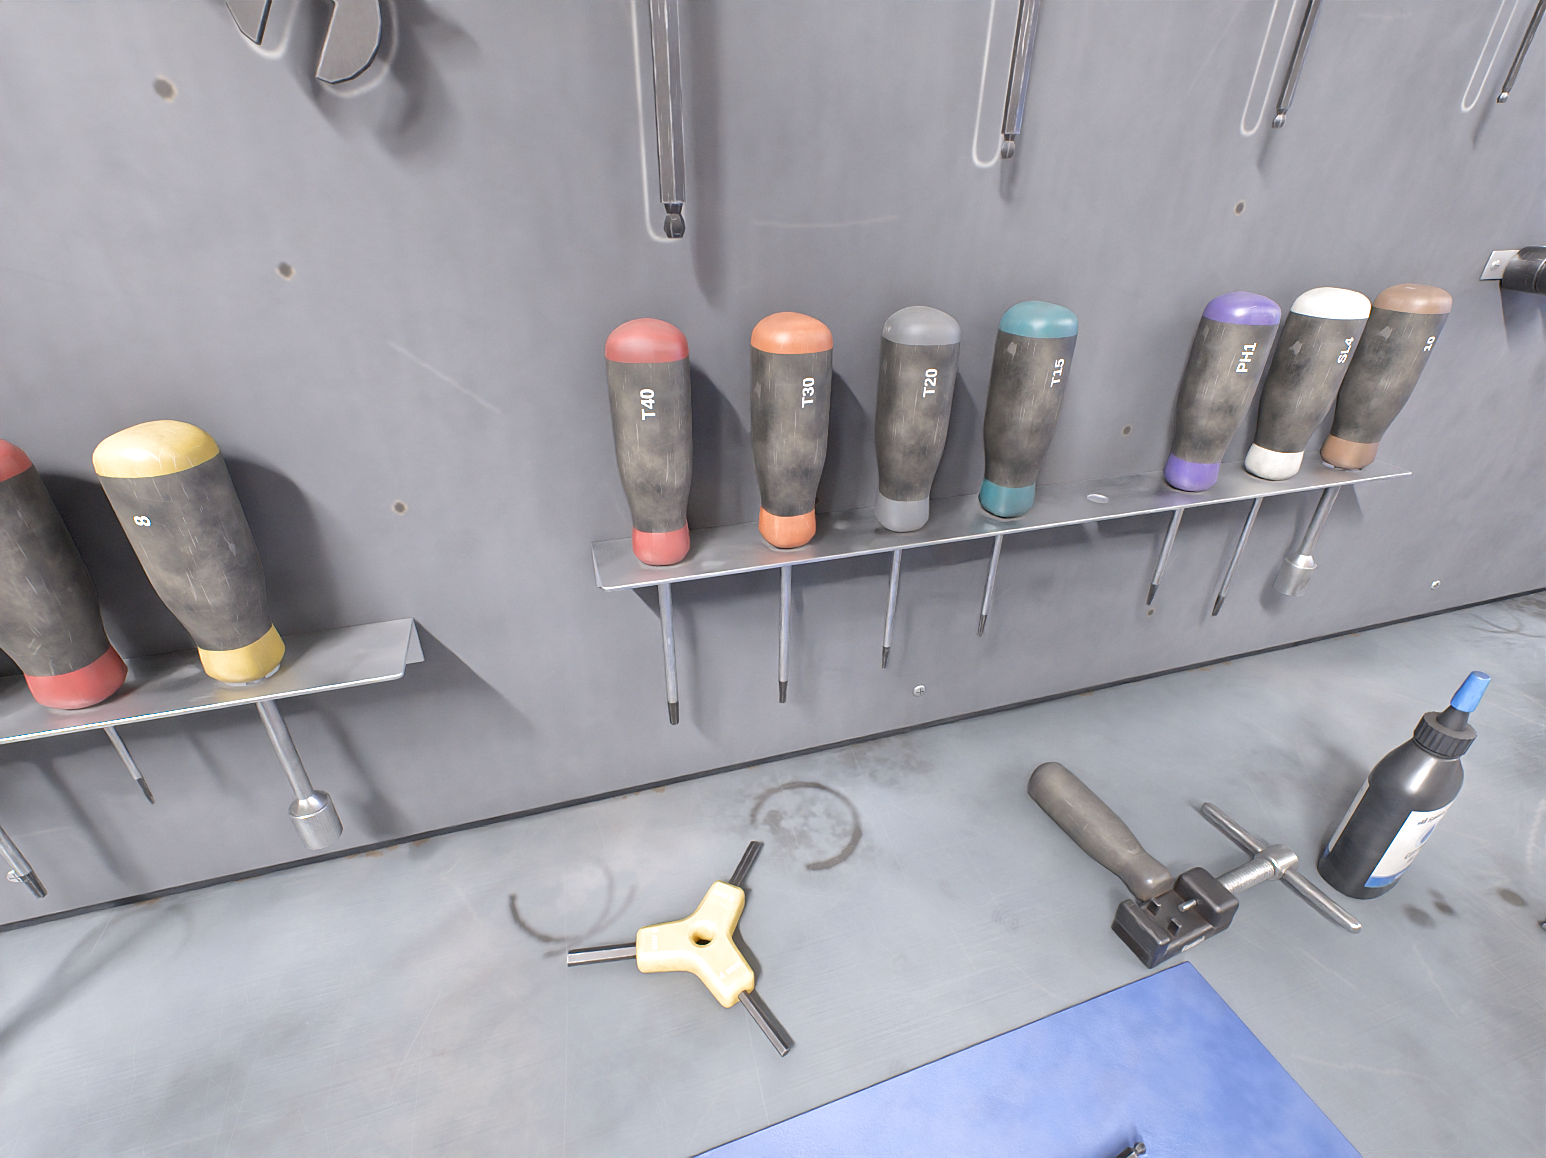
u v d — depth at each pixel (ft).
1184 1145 0.970
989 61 0.989
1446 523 1.845
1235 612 1.754
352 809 1.256
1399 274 1.396
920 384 1.045
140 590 0.983
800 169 0.982
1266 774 1.574
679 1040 1.084
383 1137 0.973
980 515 1.257
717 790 1.515
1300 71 1.072
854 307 1.097
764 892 1.305
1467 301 1.487
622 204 0.937
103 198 0.783
